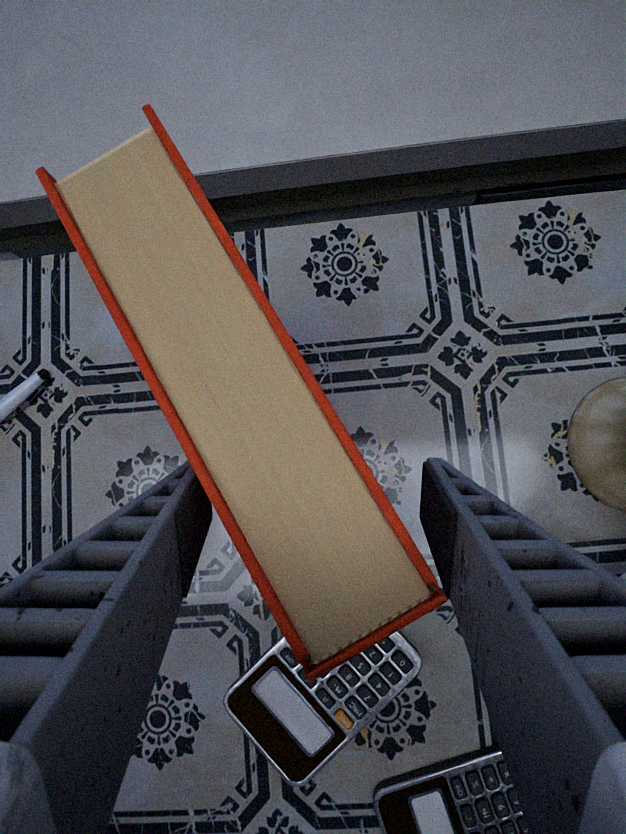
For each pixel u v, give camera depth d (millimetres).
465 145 363
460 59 366
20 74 393
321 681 294
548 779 63
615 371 316
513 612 75
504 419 317
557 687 61
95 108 383
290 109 370
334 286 338
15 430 340
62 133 382
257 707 295
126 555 90
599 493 301
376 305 334
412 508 314
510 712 76
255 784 298
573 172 460
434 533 121
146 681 87
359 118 365
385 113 364
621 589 77
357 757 296
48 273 355
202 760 302
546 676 64
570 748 58
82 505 330
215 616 314
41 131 384
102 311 348
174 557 105
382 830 280
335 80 371
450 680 298
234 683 299
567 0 366
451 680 298
